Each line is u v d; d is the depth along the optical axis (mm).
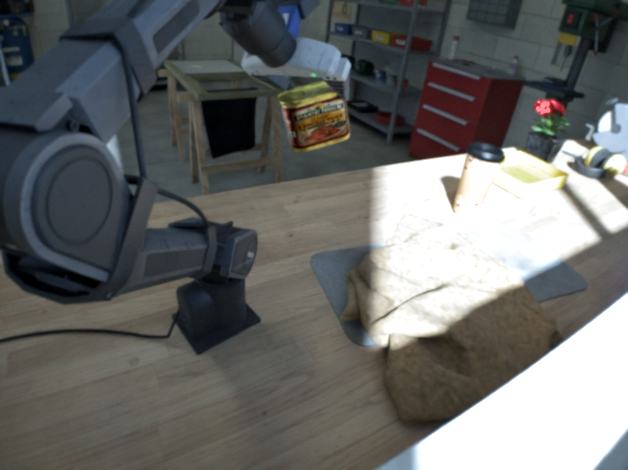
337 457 365
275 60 424
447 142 3088
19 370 402
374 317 489
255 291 562
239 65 2886
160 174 2804
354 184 904
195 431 373
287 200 807
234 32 370
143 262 250
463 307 531
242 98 2344
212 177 2832
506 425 190
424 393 405
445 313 502
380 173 975
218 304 456
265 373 443
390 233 725
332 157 3381
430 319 470
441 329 453
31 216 135
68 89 162
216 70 2669
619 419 194
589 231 822
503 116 2905
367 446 377
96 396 391
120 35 180
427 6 3462
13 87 161
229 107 2333
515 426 190
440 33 3371
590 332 254
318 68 424
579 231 817
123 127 3622
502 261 681
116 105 191
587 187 1057
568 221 854
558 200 951
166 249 278
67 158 145
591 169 1106
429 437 182
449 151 3104
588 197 993
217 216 728
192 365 442
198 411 393
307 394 424
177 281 563
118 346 451
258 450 364
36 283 214
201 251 343
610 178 1134
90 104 173
